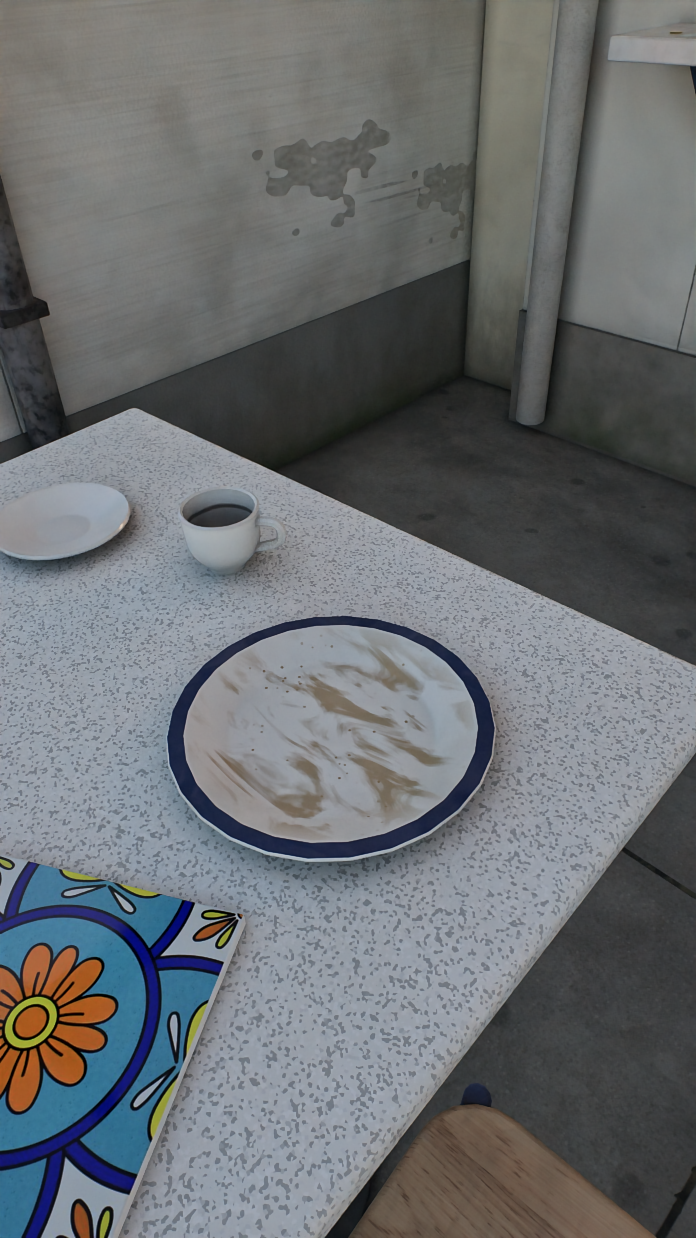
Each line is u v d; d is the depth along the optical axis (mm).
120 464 790
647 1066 1053
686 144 1763
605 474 2180
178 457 797
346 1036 374
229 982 395
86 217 1586
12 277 1448
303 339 2121
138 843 458
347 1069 363
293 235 1959
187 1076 363
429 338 2486
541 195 1951
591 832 453
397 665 551
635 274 1975
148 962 397
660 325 1992
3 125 1415
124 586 641
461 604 610
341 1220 923
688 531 1965
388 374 2422
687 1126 999
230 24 1625
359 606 612
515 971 398
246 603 619
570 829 455
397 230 2198
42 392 1583
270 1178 332
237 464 783
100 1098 351
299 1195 328
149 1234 319
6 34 1360
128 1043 368
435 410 2503
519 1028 1095
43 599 632
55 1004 383
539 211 1974
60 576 654
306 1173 333
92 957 400
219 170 1746
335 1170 334
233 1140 343
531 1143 590
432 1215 559
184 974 392
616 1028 1090
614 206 1934
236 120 1724
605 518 2020
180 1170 336
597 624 587
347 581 636
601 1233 548
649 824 1334
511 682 545
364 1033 375
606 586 1814
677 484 2130
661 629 1698
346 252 2102
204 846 455
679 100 1732
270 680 549
